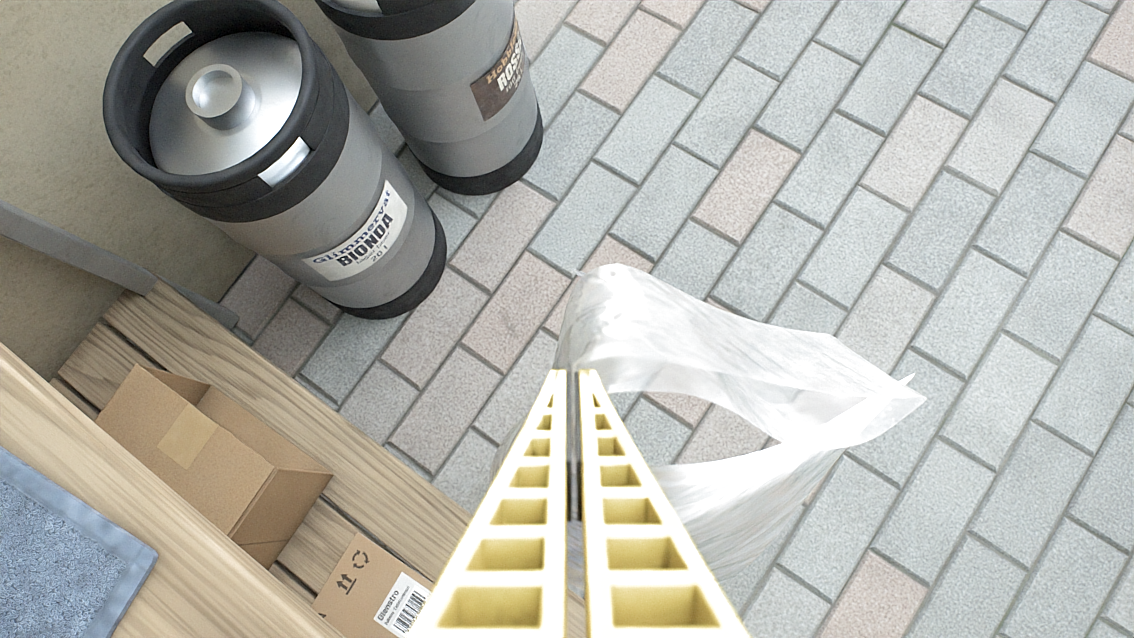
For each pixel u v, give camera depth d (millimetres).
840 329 1215
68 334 1092
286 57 850
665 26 1386
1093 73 1270
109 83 799
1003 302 1192
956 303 1200
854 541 1129
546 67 1392
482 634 88
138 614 364
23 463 389
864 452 1160
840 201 1266
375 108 1413
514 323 1276
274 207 833
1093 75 1270
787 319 1225
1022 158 1252
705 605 93
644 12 1402
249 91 816
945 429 1155
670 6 1395
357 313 1265
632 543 109
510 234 1316
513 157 1261
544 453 144
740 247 1269
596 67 1381
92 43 876
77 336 1109
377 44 906
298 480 905
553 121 1366
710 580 97
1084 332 1168
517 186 1338
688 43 1371
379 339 1296
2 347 426
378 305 1225
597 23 1403
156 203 1096
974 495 1126
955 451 1147
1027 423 1148
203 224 1204
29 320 1020
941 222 1237
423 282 1248
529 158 1312
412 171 1370
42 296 1016
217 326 1074
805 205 1270
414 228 1136
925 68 1308
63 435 392
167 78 868
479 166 1233
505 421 1234
